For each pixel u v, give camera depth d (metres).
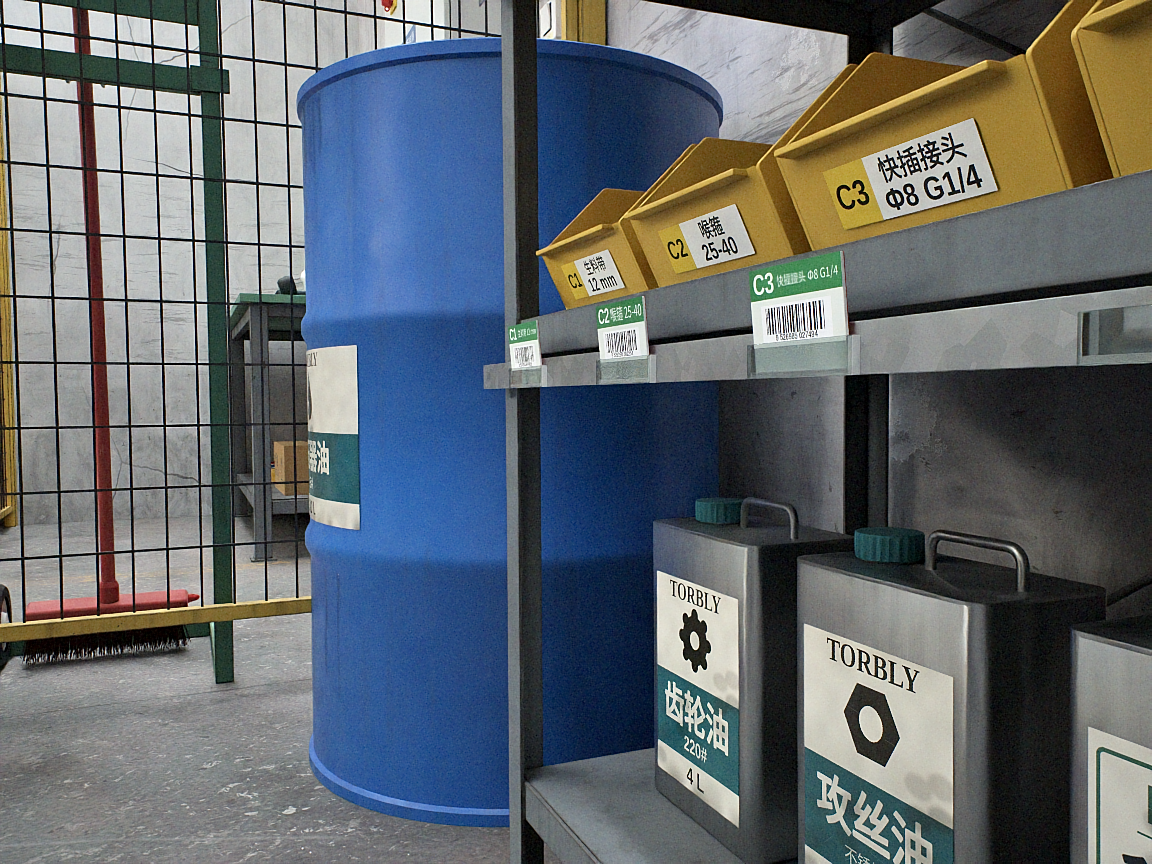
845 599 0.615
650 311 0.636
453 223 1.051
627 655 1.105
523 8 0.903
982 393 0.969
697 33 1.478
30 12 3.688
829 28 1.035
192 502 3.966
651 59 1.092
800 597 0.659
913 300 0.408
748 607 0.724
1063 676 0.539
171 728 1.402
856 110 0.544
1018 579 0.548
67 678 1.663
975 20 0.969
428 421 1.068
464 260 1.051
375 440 1.099
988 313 0.338
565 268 0.838
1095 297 0.299
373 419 1.100
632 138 1.087
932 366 0.363
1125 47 0.340
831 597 0.628
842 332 0.405
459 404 1.058
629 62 1.074
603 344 0.633
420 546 1.075
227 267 1.555
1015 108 0.388
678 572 0.822
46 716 1.465
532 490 0.924
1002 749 0.523
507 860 0.992
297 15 4.064
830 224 0.515
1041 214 0.348
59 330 3.757
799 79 1.240
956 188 0.431
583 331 0.742
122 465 3.859
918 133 0.435
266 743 1.335
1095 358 0.295
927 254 0.400
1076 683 0.459
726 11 0.985
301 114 1.243
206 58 1.578
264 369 2.822
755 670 0.723
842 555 0.671
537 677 0.932
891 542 0.630
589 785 0.888
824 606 0.635
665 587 0.844
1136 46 0.337
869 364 0.396
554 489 1.065
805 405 1.241
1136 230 0.314
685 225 0.637
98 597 1.498
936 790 0.544
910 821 0.565
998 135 0.400
